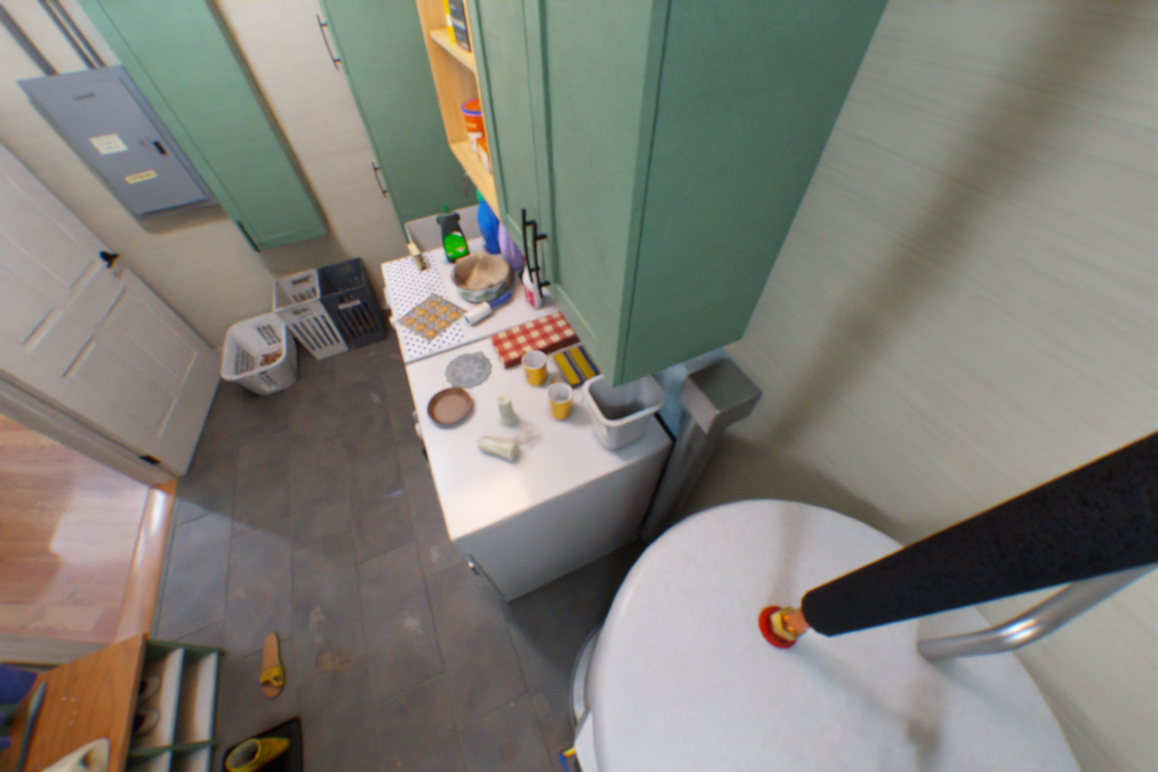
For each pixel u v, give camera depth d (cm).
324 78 203.2
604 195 57.5
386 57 177.6
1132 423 37.6
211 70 169.9
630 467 119.6
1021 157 38.7
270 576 189.9
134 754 120.0
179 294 245.8
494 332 154.0
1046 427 44.0
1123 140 32.6
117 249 216.0
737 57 41.6
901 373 57.8
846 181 55.7
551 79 60.0
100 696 123.6
